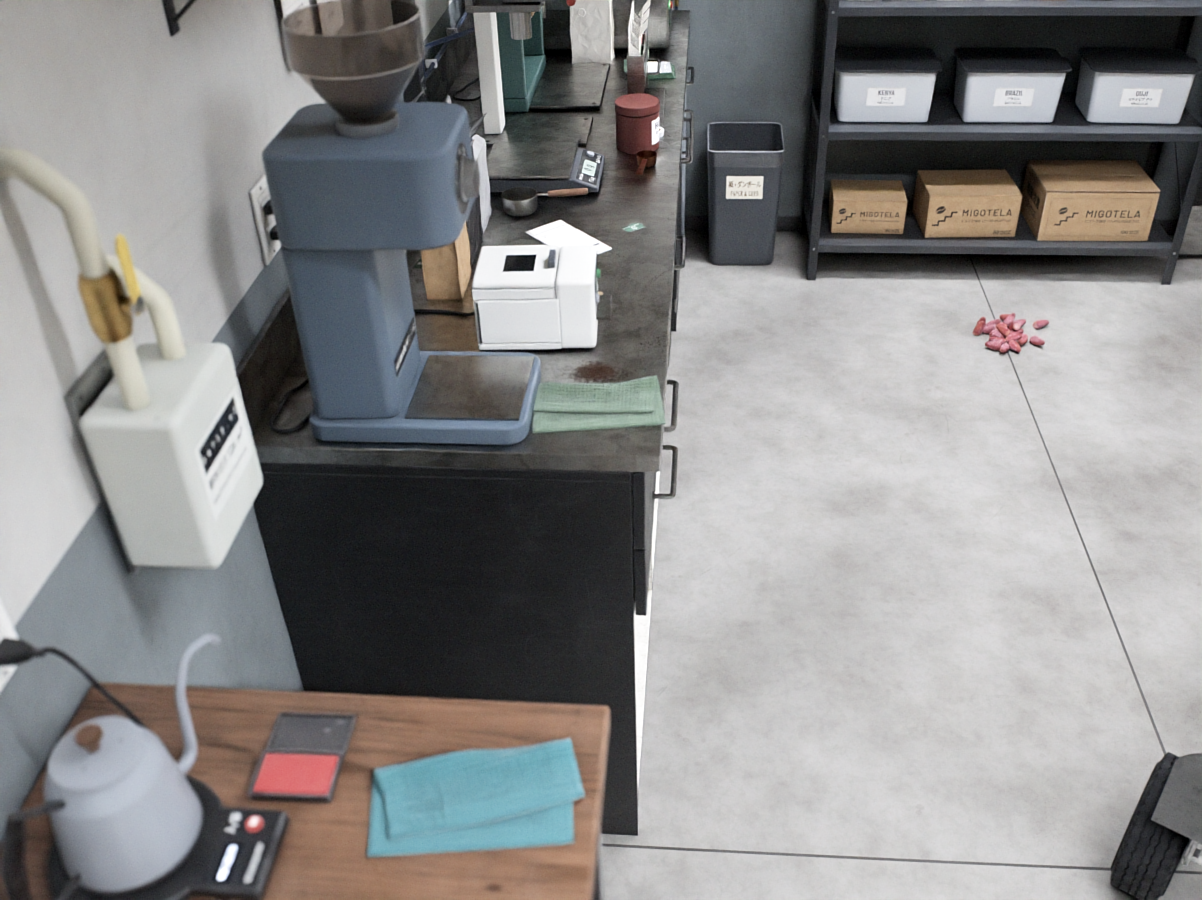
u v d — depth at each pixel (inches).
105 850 38.26
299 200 56.02
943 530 109.22
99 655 50.00
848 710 91.65
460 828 42.30
